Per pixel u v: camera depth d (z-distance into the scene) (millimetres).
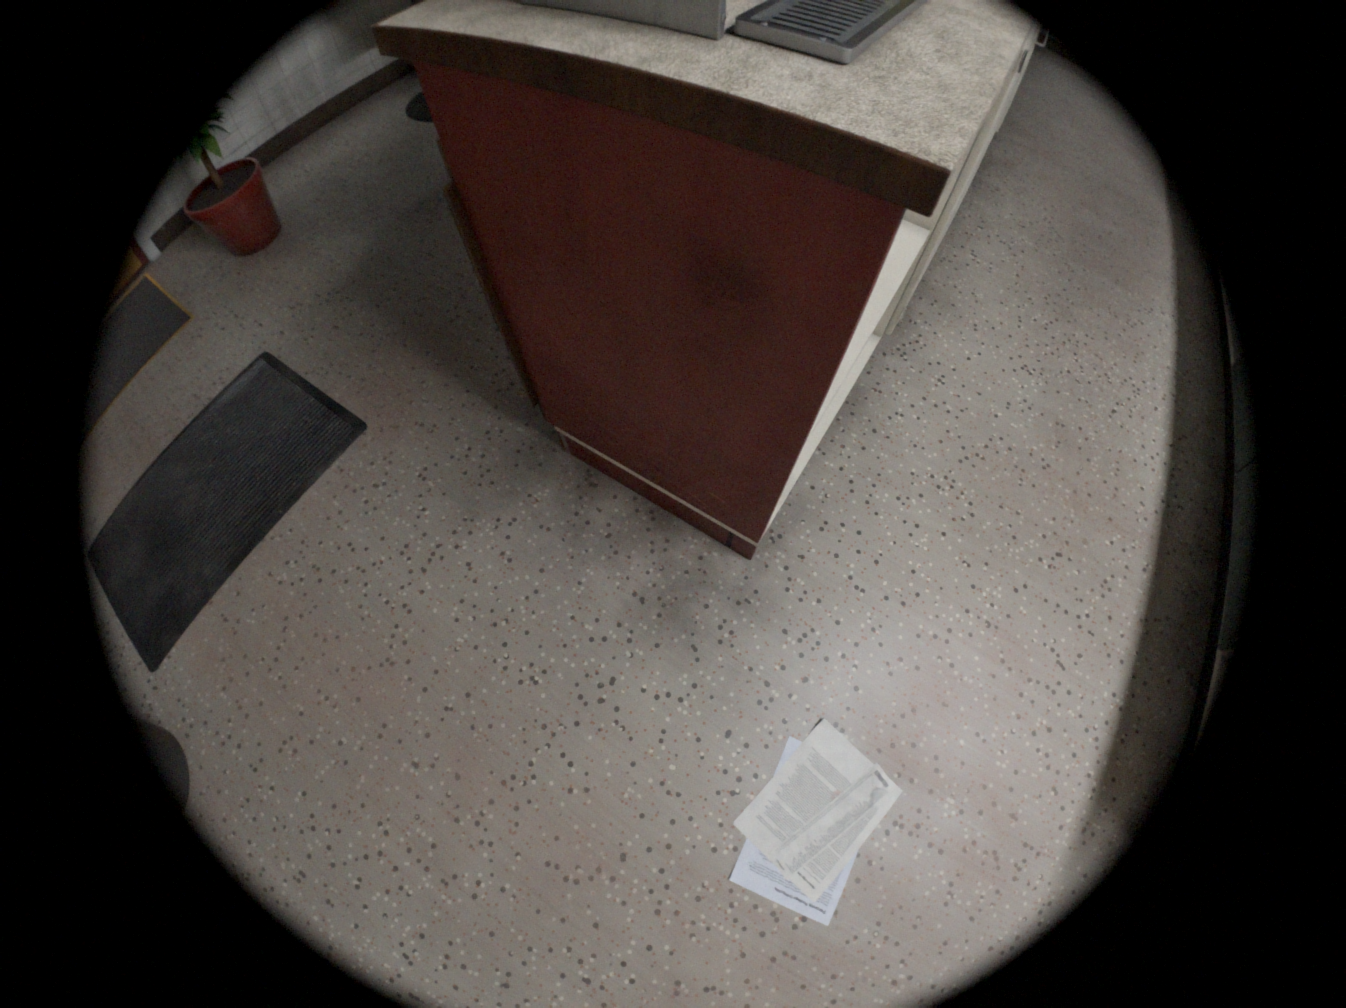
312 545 1216
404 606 1149
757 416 719
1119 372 1445
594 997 810
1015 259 1666
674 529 1229
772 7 446
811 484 1280
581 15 468
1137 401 1396
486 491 1279
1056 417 1368
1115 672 1055
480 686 1071
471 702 1057
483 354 1479
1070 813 927
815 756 1004
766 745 1017
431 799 969
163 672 1062
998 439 1336
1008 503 1251
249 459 1325
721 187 460
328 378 1451
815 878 902
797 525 1231
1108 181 1943
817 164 386
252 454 1330
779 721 1037
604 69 415
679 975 830
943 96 389
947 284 1601
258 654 1093
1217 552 1174
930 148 349
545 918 875
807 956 840
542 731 1032
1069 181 1914
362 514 1253
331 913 856
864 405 1386
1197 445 1327
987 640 1101
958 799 957
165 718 1012
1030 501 1253
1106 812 919
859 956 834
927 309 1549
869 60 417
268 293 1631
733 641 1111
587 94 445
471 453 1329
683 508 1171
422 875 904
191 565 1185
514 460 1319
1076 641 1091
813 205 423
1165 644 1075
